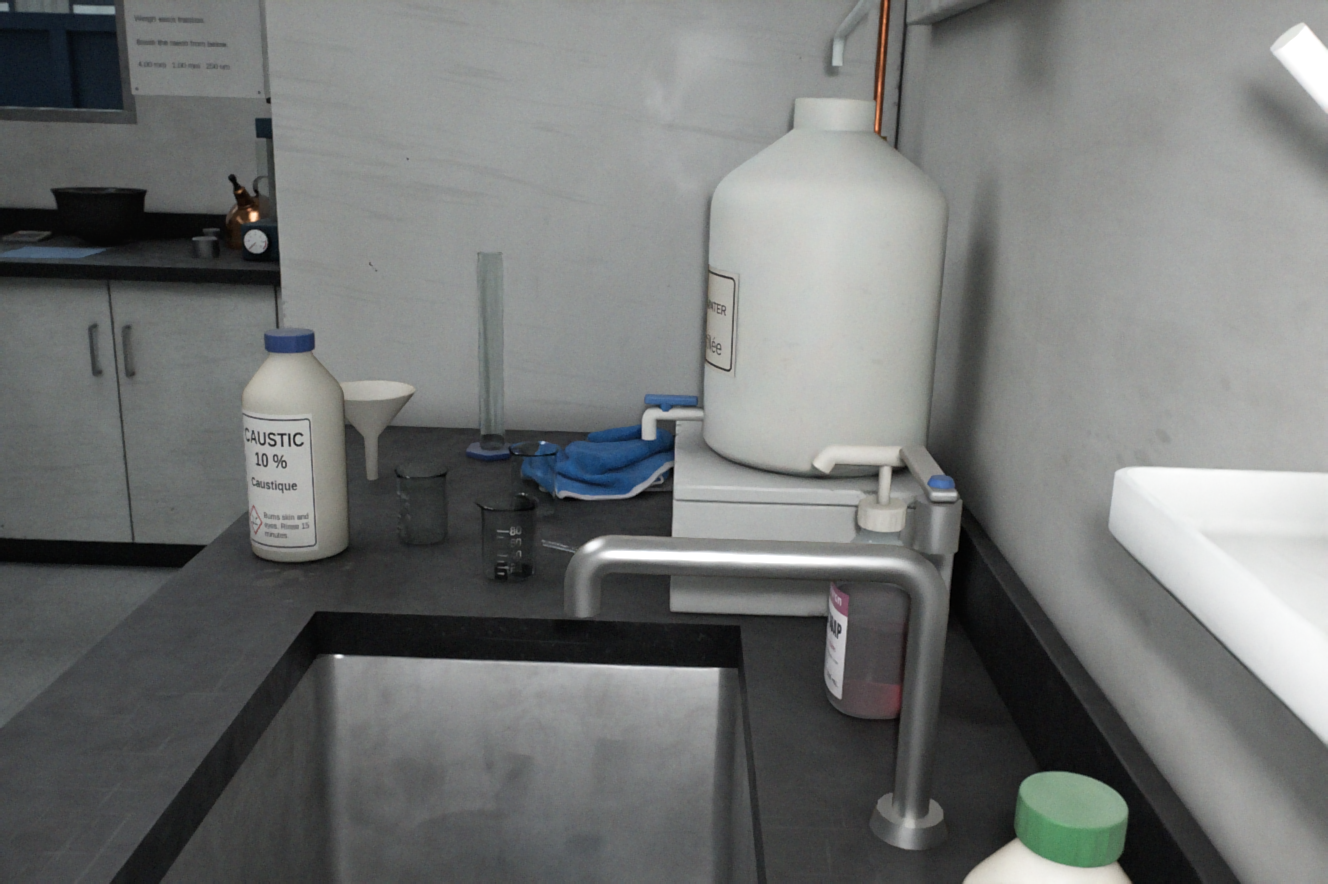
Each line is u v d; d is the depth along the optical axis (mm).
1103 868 422
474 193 1525
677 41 1471
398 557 1126
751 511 991
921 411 1038
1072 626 788
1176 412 635
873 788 757
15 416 3268
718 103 1490
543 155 1511
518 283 1555
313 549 1104
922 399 1035
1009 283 967
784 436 1007
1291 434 515
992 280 1020
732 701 1008
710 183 1517
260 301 3172
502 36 1473
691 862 1059
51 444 3288
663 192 1521
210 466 3297
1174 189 647
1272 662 290
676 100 1490
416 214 1533
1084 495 773
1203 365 604
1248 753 544
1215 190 597
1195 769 598
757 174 992
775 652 948
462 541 1173
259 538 1103
